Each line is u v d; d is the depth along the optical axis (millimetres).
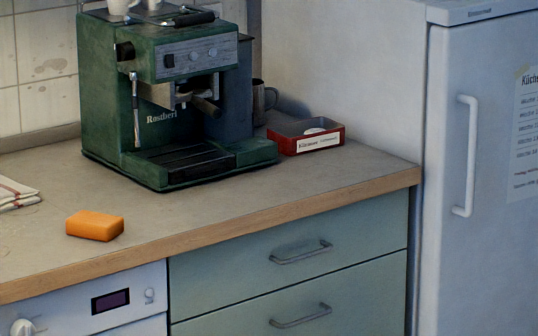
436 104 2770
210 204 2606
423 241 2888
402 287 2908
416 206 2883
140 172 2687
